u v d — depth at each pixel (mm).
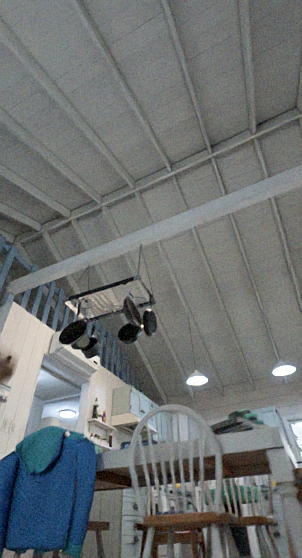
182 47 2947
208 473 2032
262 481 4955
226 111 3846
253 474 1918
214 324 5654
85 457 1575
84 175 4408
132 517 3058
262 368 5869
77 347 2615
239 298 5347
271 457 1328
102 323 6096
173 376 6338
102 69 2979
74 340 2401
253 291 5248
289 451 1556
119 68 3007
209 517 1245
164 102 3508
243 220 4786
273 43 3115
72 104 3271
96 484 2083
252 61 3256
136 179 4770
